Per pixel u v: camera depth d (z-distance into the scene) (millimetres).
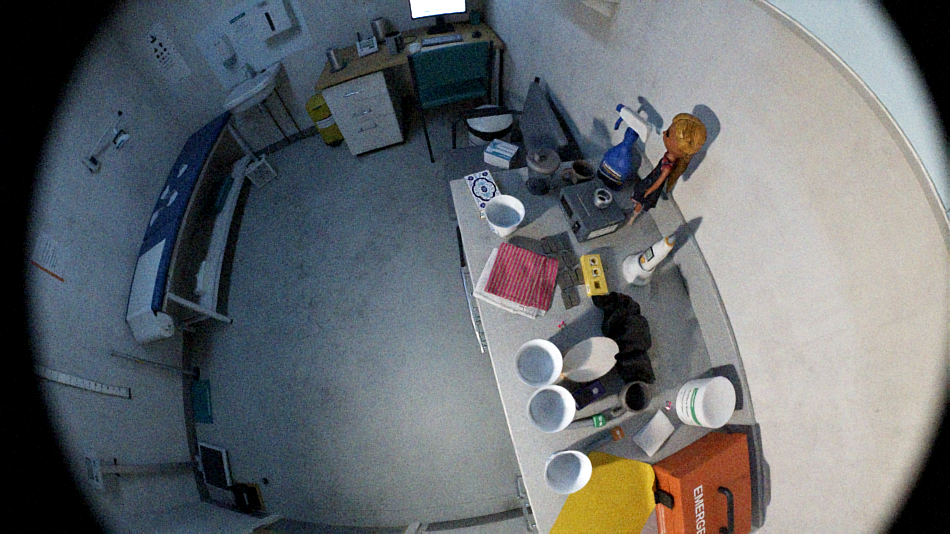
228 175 1568
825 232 210
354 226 1678
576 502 407
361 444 1185
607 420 472
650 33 416
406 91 2048
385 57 1300
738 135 332
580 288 577
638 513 385
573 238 622
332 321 1438
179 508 515
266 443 1118
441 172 1839
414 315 1463
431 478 1135
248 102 1228
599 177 684
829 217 197
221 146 1649
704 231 495
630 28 464
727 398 391
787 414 284
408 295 1506
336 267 1567
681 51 367
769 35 173
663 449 439
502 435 1233
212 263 1344
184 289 1260
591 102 781
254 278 1532
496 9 1266
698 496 302
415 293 1510
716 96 343
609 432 456
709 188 448
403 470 1144
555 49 855
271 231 1678
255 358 1321
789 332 299
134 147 708
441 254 1601
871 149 95
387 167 1870
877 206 109
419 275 1551
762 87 239
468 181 637
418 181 1810
